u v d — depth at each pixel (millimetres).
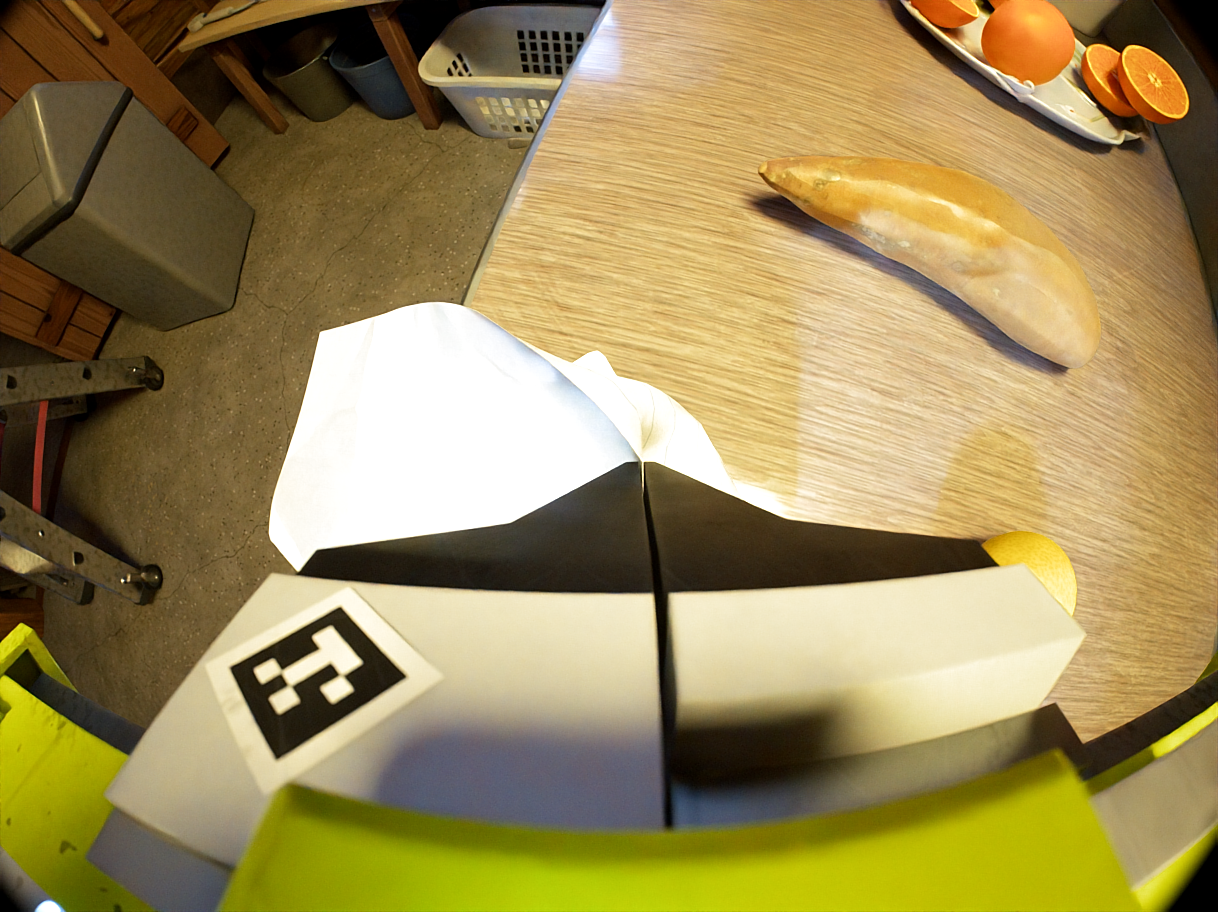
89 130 569
